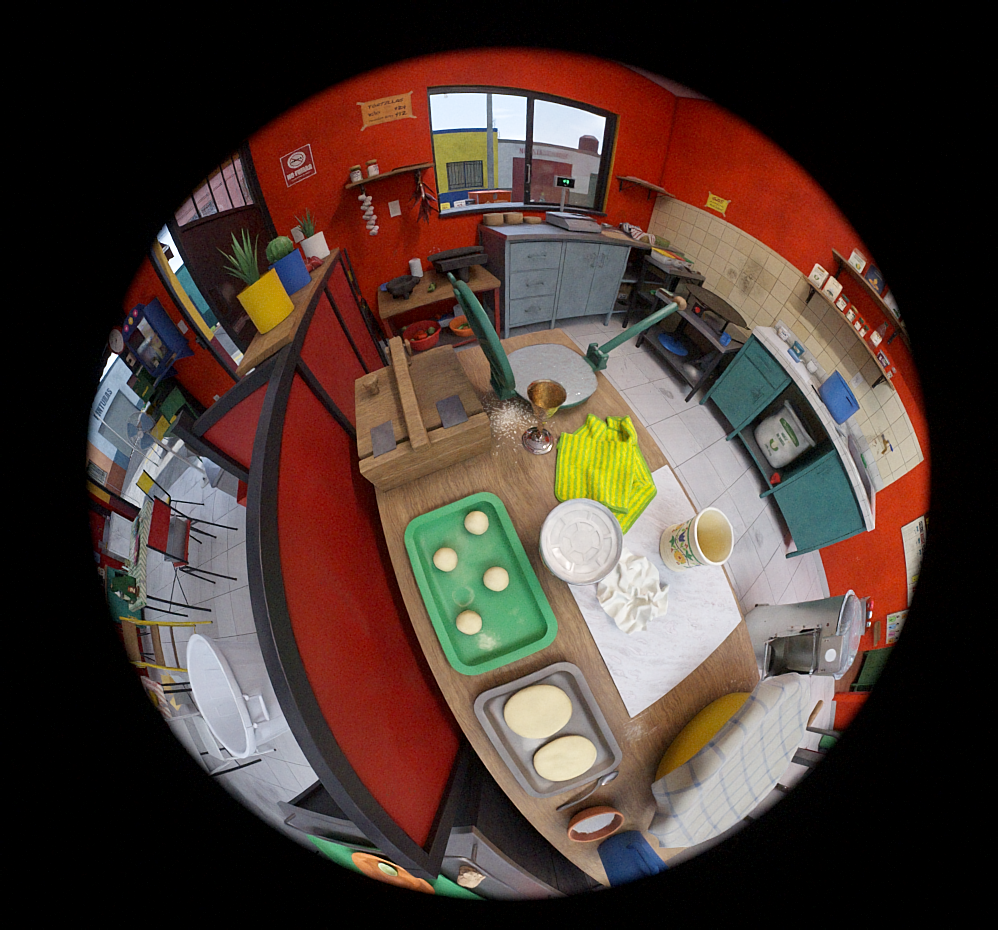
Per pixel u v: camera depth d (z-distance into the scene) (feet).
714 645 0.944
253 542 0.526
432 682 1.292
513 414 1.611
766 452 4.077
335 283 2.011
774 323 3.172
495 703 0.900
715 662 0.899
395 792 0.351
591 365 1.693
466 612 1.032
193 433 0.789
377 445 1.174
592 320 6.839
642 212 4.387
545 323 6.631
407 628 1.429
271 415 0.756
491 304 5.900
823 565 2.998
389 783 0.375
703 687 0.837
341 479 1.406
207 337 2.552
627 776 0.615
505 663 0.952
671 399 5.461
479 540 1.260
